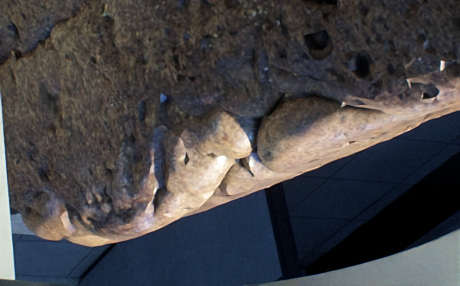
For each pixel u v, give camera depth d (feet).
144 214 0.838
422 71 0.716
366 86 0.733
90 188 0.842
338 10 0.727
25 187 0.866
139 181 0.824
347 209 9.558
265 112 0.772
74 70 0.820
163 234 8.568
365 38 0.724
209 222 8.005
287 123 0.761
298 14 0.738
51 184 0.856
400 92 0.728
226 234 7.798
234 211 7.733
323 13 0.733
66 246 9.222
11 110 0.850
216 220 7.926
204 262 8.021
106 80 0.811
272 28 0.749
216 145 0.793
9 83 0.847
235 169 0.831
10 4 0.832
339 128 0.756
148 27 0.787
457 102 0.732
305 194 9.145
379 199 9.494
